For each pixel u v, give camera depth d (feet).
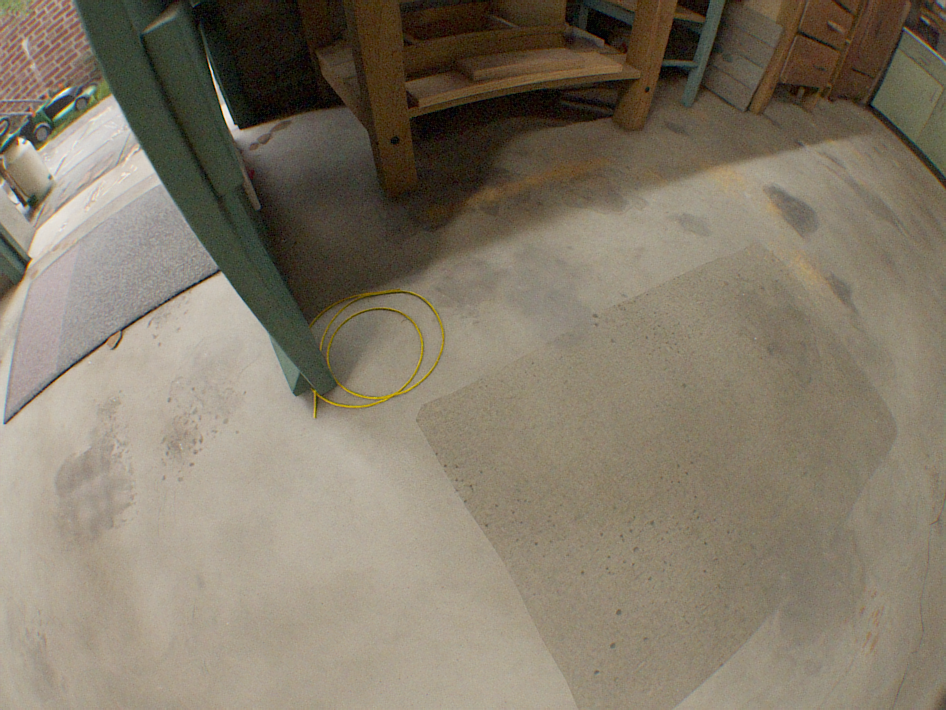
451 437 1.581
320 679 1.106
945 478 1.262
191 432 1.575
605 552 1.350
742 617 1.161
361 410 1.639
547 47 2.171
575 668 1.137
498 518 1.427
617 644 1.172
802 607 1.131
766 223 2.246
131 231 2.297
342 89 2.275
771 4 2.170
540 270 1.985
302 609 1.242
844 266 2.098
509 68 1.864
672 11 1.777
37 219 2.793
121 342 1.824
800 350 1.753
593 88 3.093
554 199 2.254
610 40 3.409
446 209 2.210
